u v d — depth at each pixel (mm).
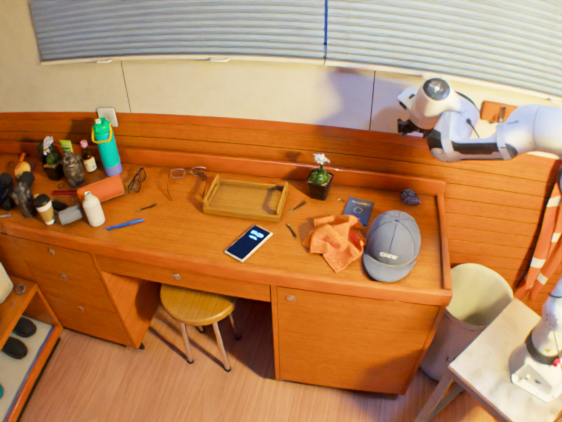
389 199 1545
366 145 1503
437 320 1291
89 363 1874
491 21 1095
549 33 1053
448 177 1508
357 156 1540
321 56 1303
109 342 1971
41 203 1412
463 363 1147
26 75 1583
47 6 1334
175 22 1323
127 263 1428
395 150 1490
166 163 1716
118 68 1494
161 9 1298
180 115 1579
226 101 1505
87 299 1664
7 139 1852
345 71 1343
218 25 1298
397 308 1288
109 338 1851
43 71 1556
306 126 1505
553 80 1146
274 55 1341
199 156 1660
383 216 1325
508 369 1111
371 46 1249
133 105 1590
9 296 1632
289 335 1495
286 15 1244
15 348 1735
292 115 1489
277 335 1510
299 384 1812
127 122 1648
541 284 1695
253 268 1296
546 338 963
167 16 1312
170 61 1440
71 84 1576
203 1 1256
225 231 1443
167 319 2085
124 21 1339
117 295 1634
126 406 1715
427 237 1396
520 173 1420
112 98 1586
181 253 1372
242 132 1576
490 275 1683
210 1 1253
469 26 1131
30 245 1519
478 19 1106
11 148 1855
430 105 1037
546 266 1639
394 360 1480
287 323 1449
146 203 1561
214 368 1879
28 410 1644
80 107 1643
